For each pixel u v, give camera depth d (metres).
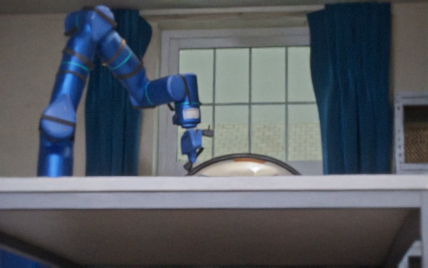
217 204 2.162
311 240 3.000
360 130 4.789
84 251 3.387
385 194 2.124
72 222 2.698
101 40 3.409
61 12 5.270
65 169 3.218
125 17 5.075
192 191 2.175
